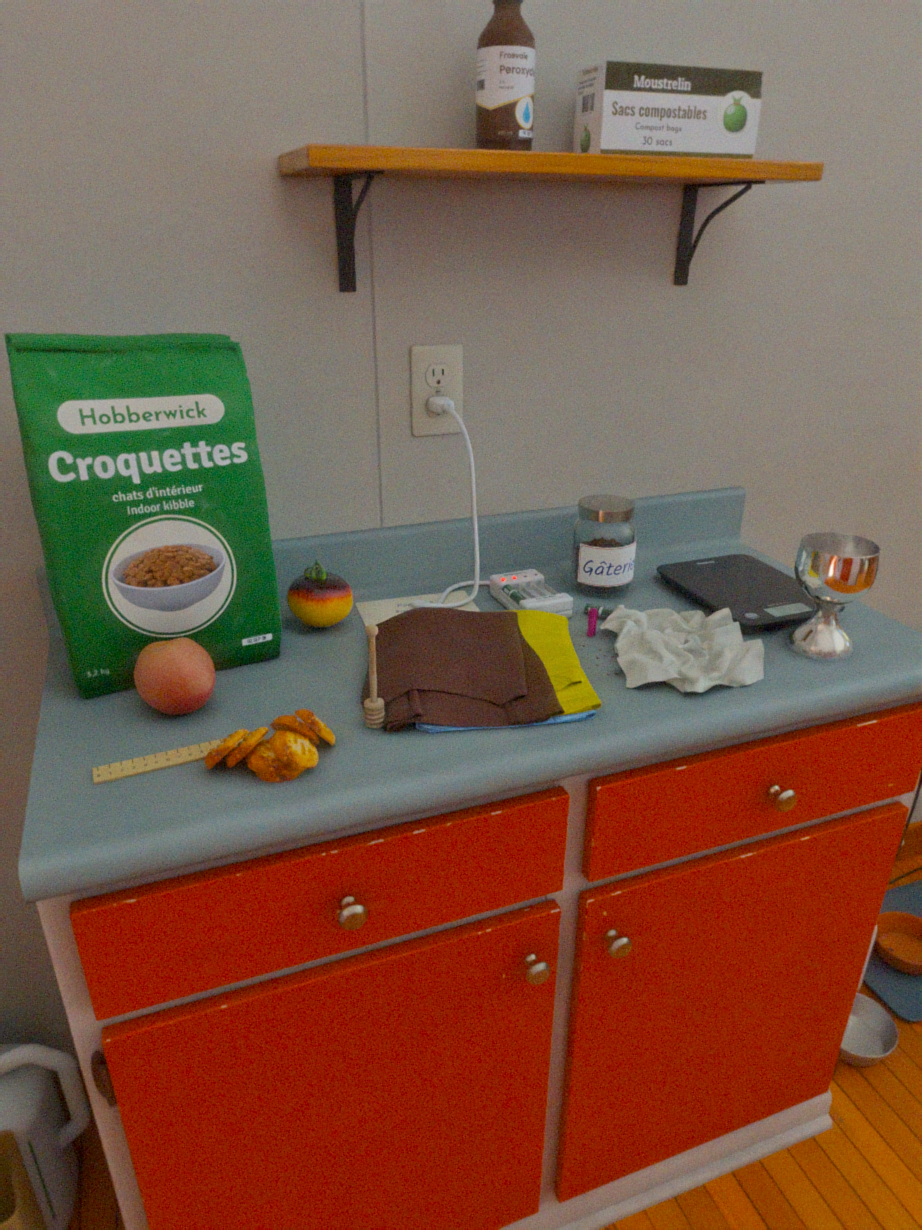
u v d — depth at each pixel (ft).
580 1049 3.320
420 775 2.494
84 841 2.220
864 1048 4.771
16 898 3.773
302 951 2.595
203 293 3.063
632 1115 3.652
